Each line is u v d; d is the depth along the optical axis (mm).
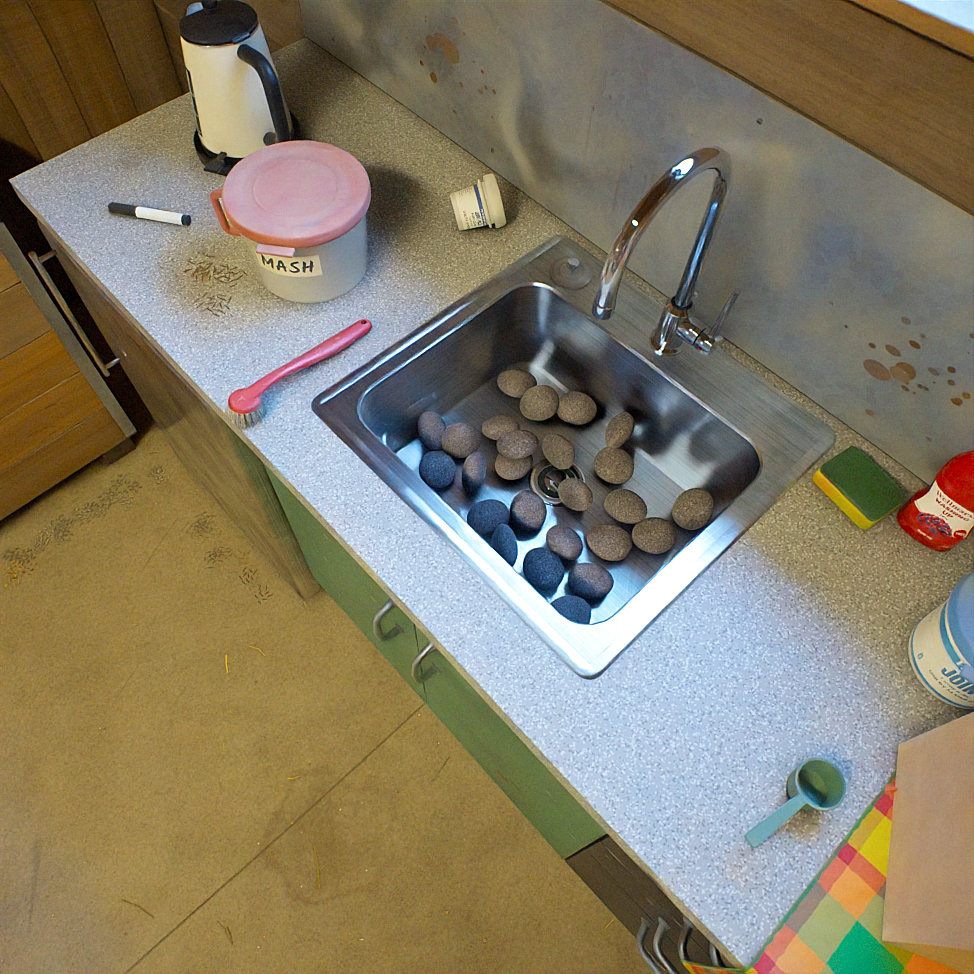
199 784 1659
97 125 2025
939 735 767
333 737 1715
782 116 854
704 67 889
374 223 1235
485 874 1587
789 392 1087
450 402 1252
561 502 1182
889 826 804
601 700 864
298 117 1363
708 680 879
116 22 1887
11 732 1700
